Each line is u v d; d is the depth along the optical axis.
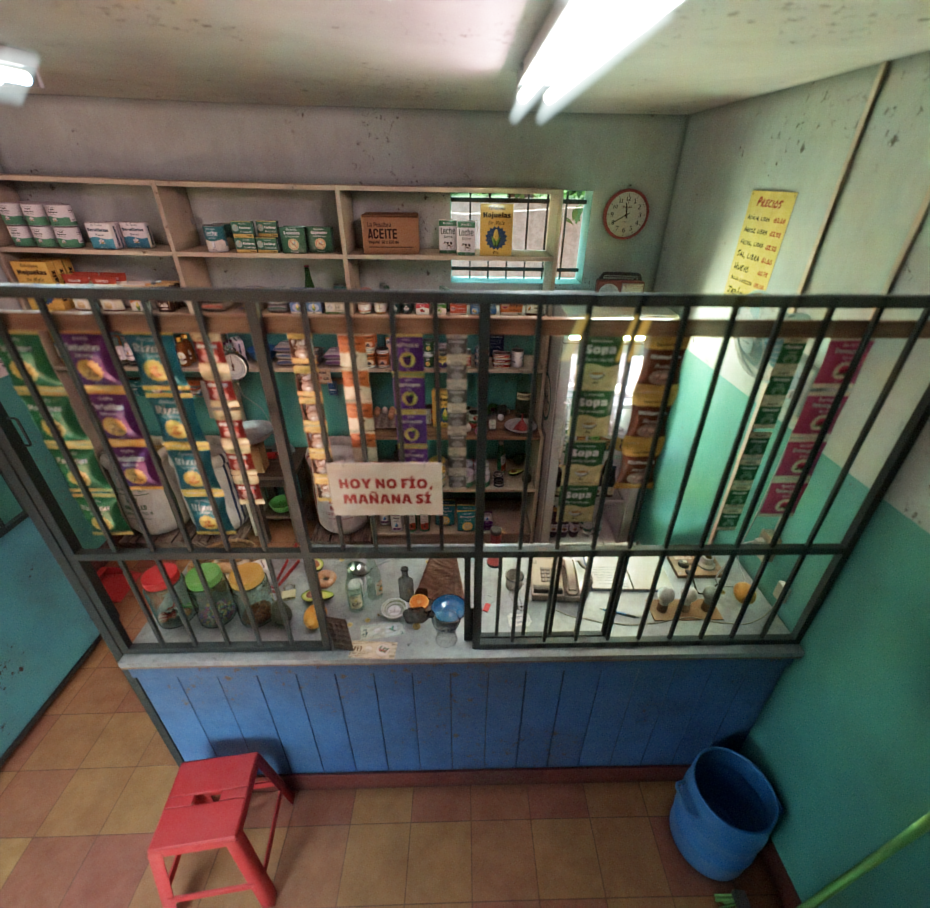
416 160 2.532
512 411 3.286
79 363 1.106
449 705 1.779
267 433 2.945
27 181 2.535
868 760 1.388
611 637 1.635
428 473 1.241
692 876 1.828
